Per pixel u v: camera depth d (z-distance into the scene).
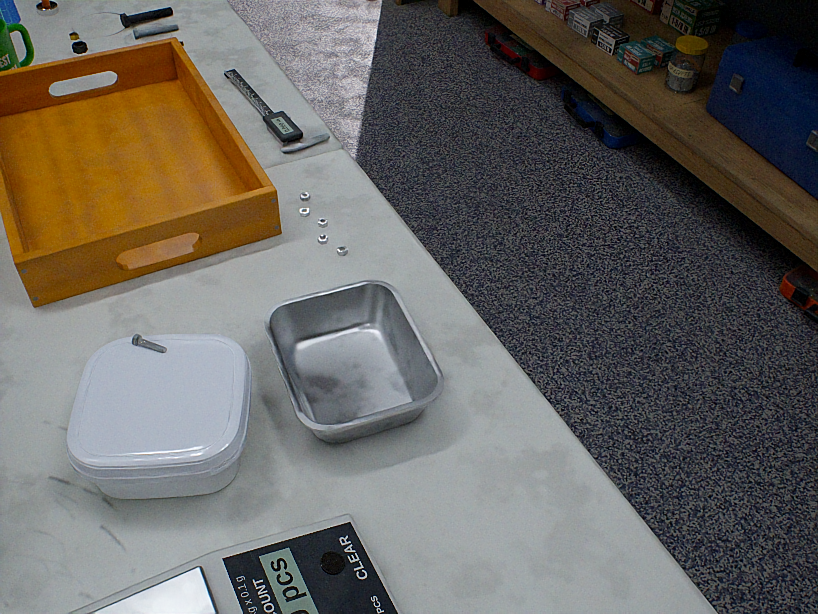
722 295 1.957
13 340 0.812
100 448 0.642
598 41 2.404
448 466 0.719
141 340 0.716
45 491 0.691
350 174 1.025
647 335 1.856
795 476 1.595
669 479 1.583
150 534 0.665
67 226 0.927
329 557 0.600
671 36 2.476
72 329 0.825
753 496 1.561
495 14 2.696
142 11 1.329
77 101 1.115
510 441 0.740
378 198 0.991
